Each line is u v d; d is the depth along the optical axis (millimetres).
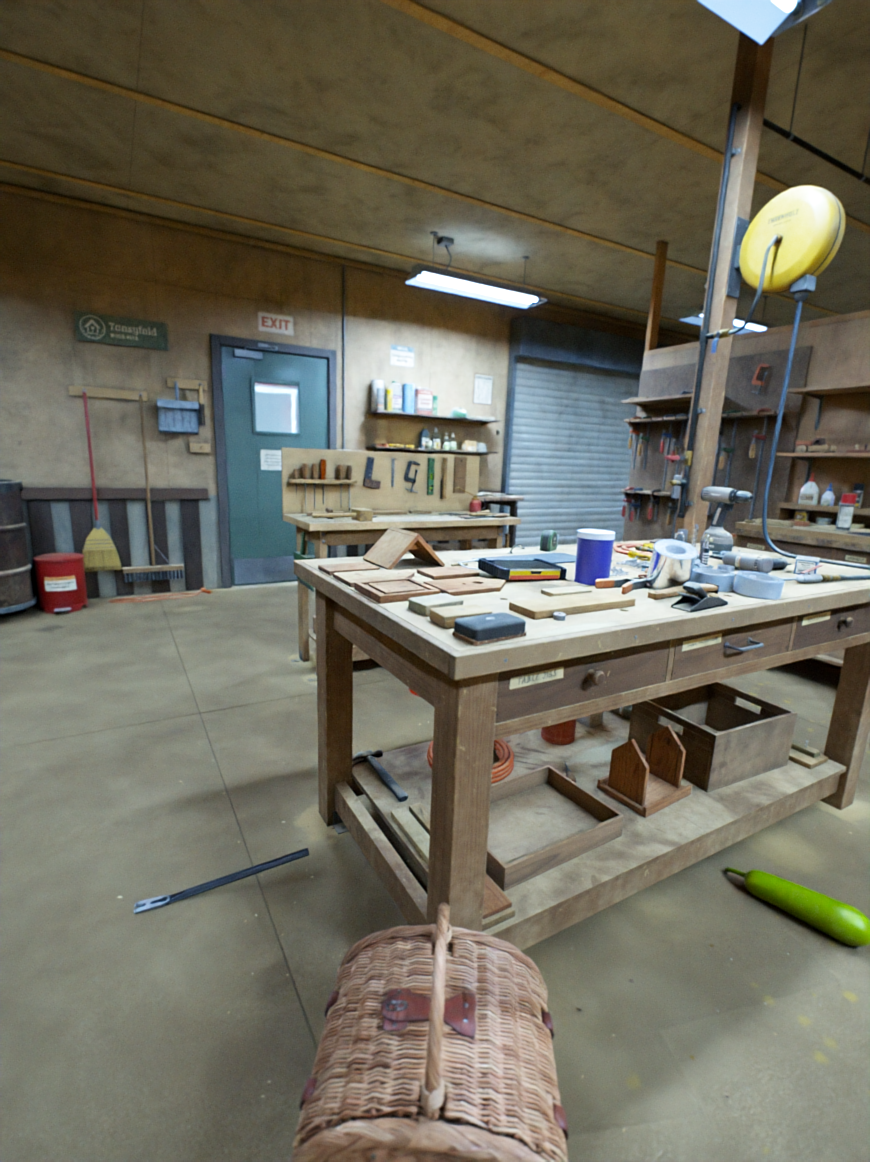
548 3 2127
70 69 2590
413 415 5329
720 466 3809
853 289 5248
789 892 1496
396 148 3150
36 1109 1007
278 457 4988
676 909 1518
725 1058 1137
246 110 2851
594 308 6173
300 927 1418
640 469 4577
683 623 1205
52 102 2841
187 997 1225
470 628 973
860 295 5414
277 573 5201
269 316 4705
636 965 1343
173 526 4677
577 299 5823
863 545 2802
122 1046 1119
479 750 1068
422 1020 880
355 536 2906
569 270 5007
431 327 5448
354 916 1458
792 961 1369
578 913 1378
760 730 1836
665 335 7021
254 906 1478
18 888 1511
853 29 2199
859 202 3582
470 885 1133
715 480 4017
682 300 5772
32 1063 1083
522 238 4338
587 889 1351
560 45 2336
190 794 1955
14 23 2321
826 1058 1144
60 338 4048
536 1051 899
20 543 3808
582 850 1467
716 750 1747
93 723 2438
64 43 2425
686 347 4152
